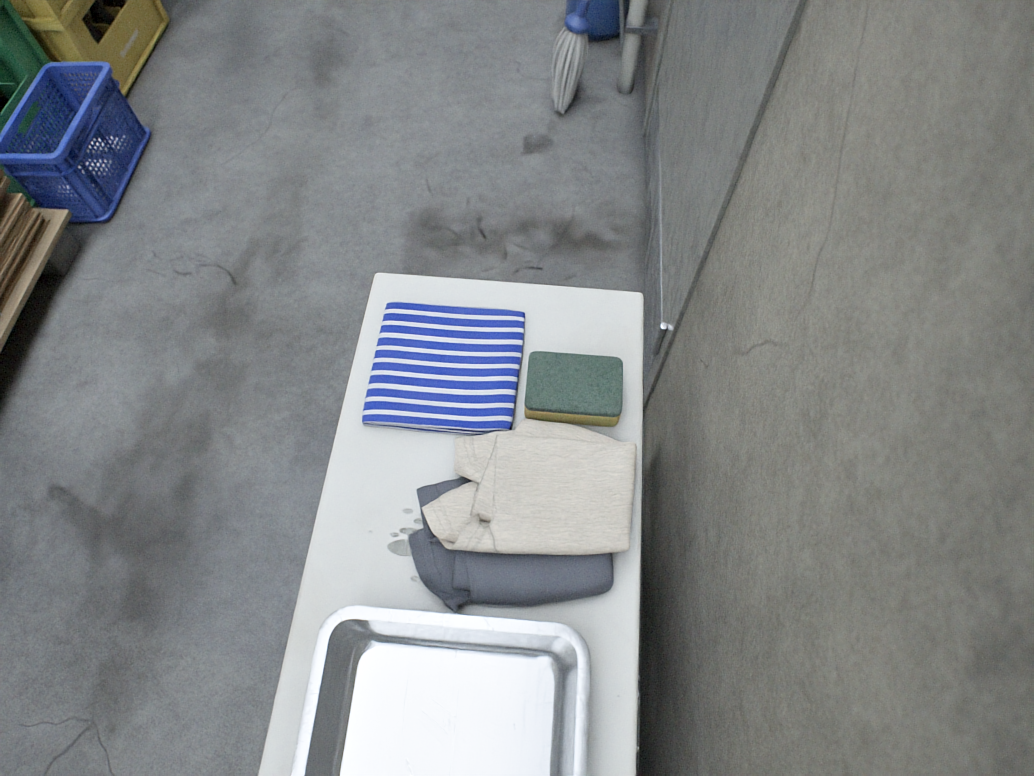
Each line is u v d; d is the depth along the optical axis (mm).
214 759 1112
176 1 2137
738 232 772
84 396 1443
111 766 1103
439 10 2087
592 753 513
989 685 278
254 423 1411
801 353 544
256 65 1968
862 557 409
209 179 1746
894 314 395
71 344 1507
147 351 1497
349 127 1833
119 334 1519
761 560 598
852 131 472
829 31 526
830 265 498
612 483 581
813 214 540
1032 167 279
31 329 1527
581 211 1684
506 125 1832
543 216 1676
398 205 1696
